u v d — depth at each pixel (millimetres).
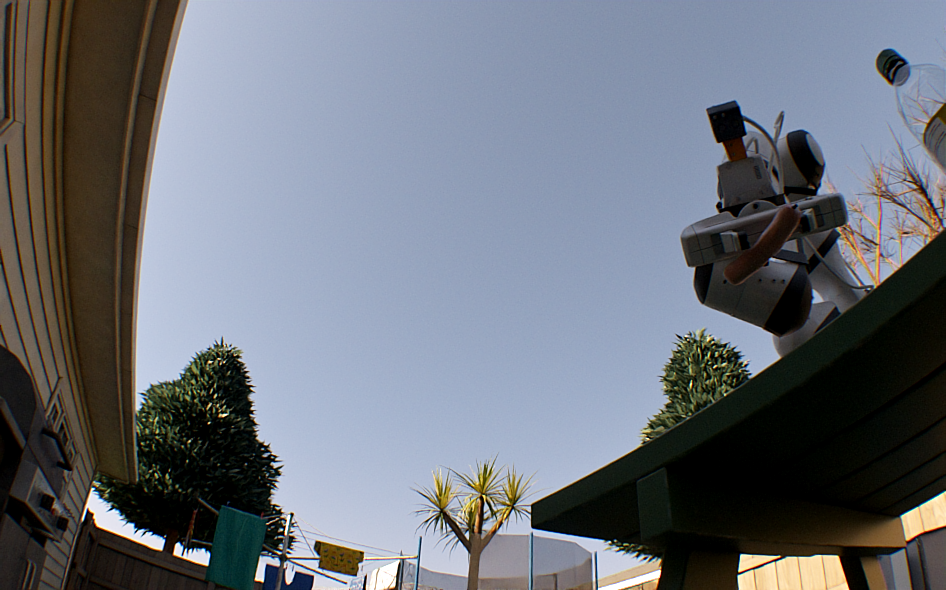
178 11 1845
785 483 520
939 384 367
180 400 8349
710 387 7442
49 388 3314
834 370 351
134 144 2329
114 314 3287
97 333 3533
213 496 7641
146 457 7117
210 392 8740
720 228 546
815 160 842
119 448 5268
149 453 7296
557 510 590
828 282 880
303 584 5161
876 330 316
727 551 503
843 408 394
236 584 3409
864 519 620
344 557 4089
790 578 4015
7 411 971
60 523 1412
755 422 410
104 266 2962
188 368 9348
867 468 504
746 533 474
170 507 6974
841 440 442
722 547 487
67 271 3021
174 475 7058
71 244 2830
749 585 4404
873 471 514
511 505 9001
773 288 660
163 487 7083
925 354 332
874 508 637
